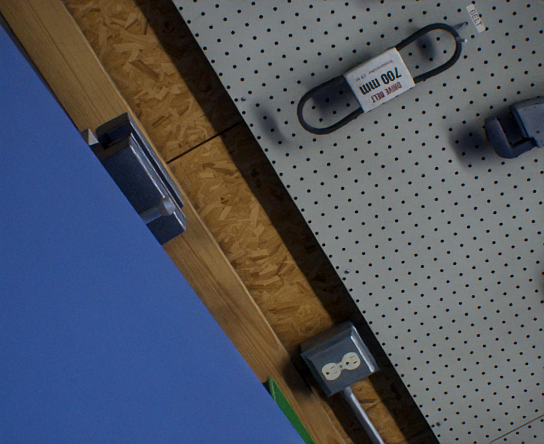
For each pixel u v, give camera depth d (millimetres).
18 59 53
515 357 2702
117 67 2418
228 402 51
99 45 2399
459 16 2416
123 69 2420
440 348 2676
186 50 2419
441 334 2664
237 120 2480
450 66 2412
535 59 2462
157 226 1710
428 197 2547
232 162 2511
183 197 2504
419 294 2624
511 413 2753
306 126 2428
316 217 2539
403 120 2482
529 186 2560
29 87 50
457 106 2482
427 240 2581
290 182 2506
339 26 2400
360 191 2528
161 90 2443
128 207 59
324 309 2649
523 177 2551
